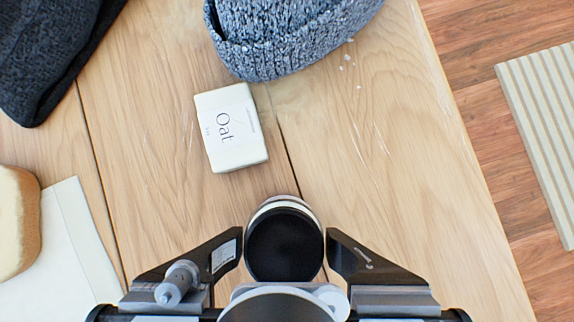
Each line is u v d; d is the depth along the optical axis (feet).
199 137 0.821
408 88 0.848
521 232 3.357
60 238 0.780
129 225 0.792
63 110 0.821
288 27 0.615
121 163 0.809
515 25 3.621
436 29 3.592
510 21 3.625
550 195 3.382
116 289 0.770
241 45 0.646
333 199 0.811
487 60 3.565
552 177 3.405
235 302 0.286
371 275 0.400
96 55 0.839
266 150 0.767
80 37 0.782
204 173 0.811
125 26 0.850
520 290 0.795
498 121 3.488
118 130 0.818
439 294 0.790
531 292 3.289
